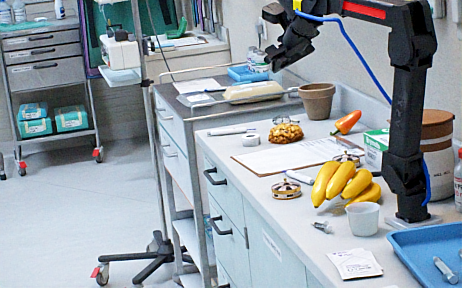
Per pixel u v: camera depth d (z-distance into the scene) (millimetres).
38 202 5520
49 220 5193
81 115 6144
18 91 6008
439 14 2264
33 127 6090
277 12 2204
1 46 5908
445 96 2349
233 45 4495
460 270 1802
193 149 3137
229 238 2824
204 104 3117
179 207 5174
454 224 1946
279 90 3222
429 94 2438
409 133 1992
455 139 2319
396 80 1972
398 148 2013
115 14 5323
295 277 2141
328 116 2997
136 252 4604
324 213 2187
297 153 2653
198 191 3173
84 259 4587
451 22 2252
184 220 3802
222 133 2938
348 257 1911
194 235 3630
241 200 2572
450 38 2271
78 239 4860
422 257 1879
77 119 6143
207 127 3140
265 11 2215
